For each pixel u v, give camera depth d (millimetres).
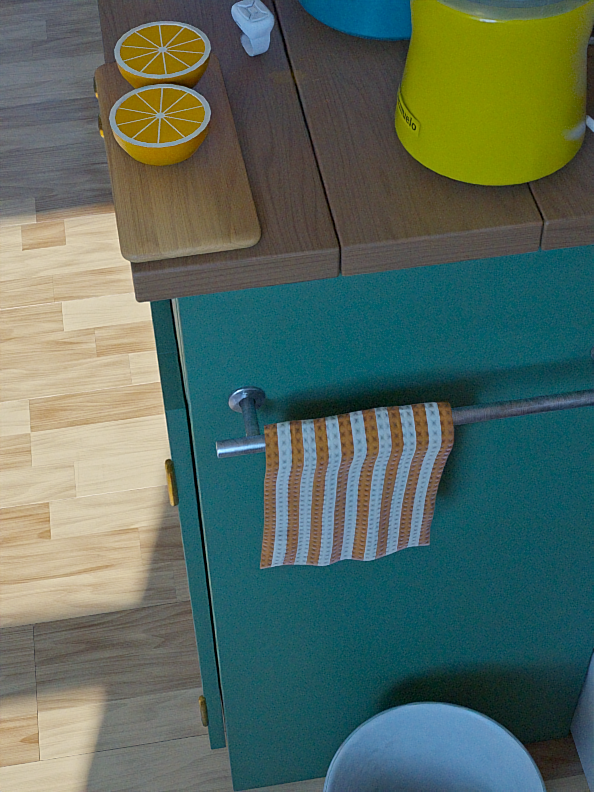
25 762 1665
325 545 1150
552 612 1437
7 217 2305
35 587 1828
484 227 980
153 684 1731
